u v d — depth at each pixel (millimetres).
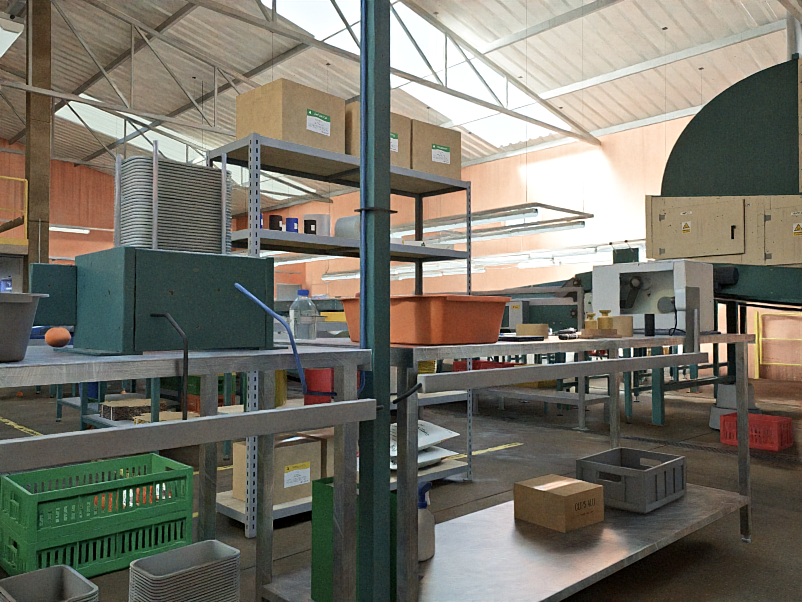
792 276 5143
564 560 2070
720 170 5741
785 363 10477
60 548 2374
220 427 1080
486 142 13981
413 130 3676
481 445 4961
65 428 5786
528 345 1725
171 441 1023
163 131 15756
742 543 2834
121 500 2522
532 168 14087
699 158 5874
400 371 1474
